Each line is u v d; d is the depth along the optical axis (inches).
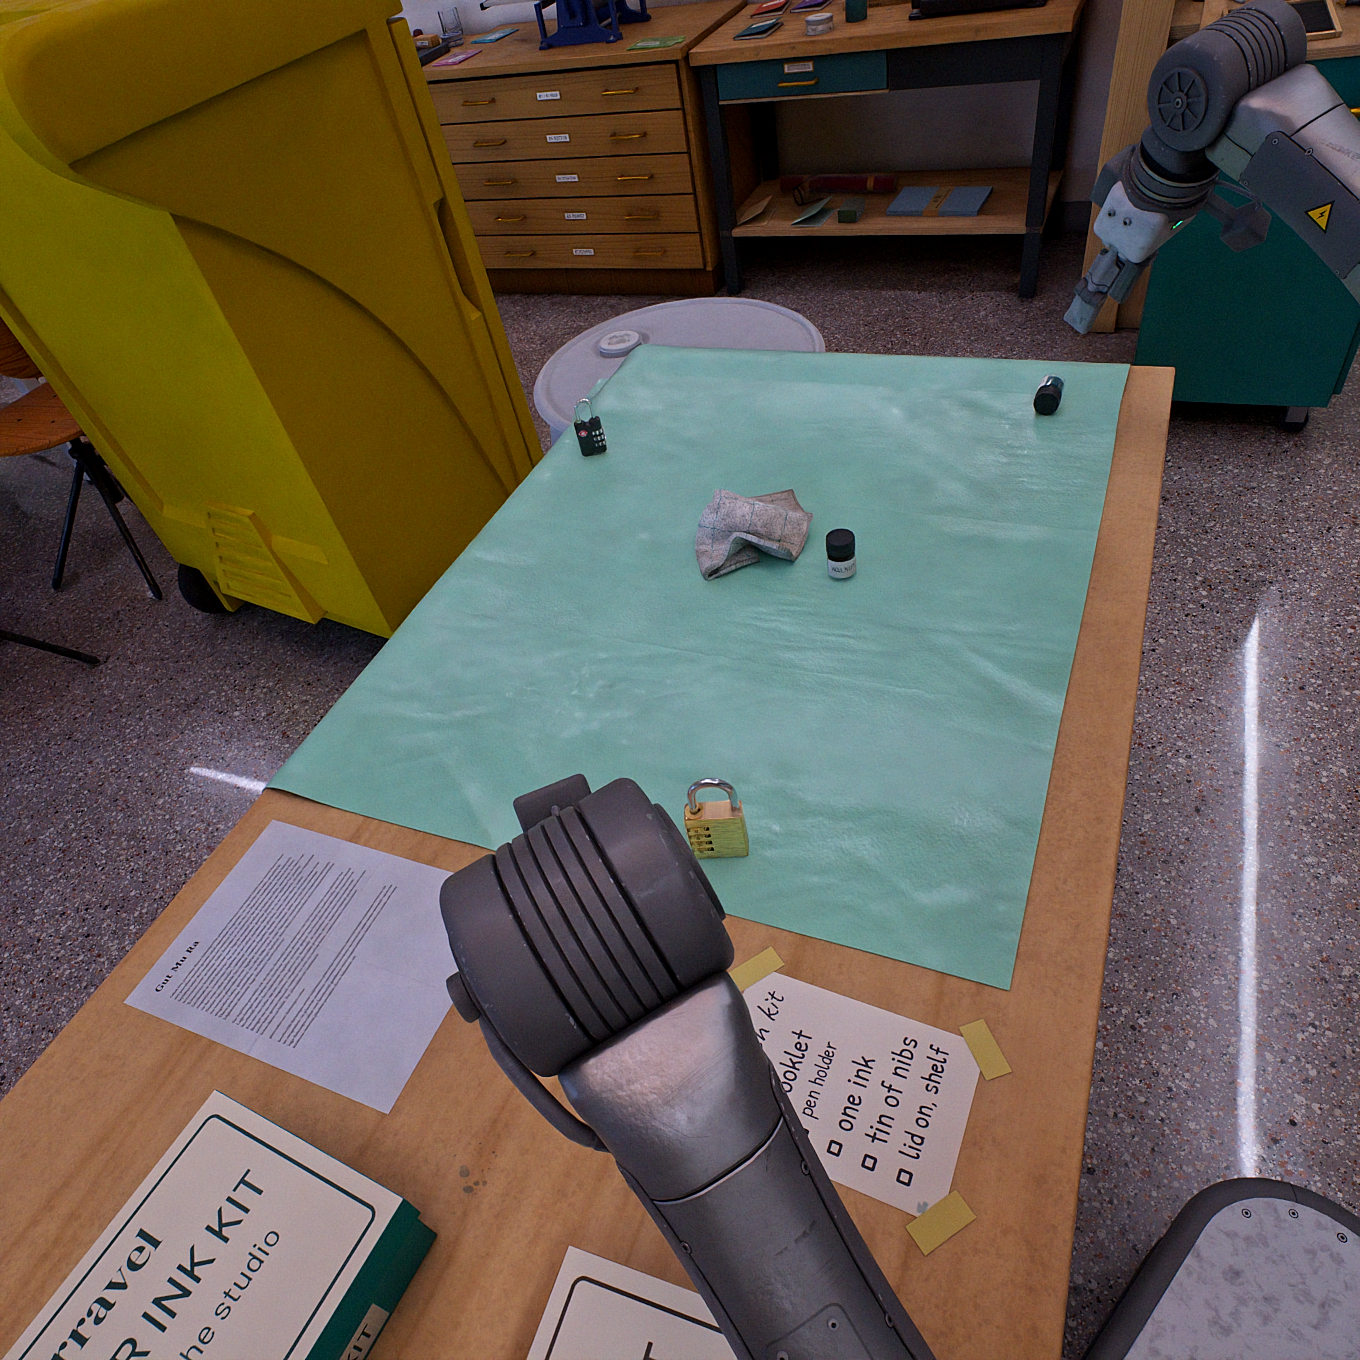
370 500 72.63
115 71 49.14
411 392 73.26
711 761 29.23
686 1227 10.22
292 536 77.02
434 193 68.44
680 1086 10.27
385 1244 18.97
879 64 107.29
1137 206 28.72
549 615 35.50
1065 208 128.86
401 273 68.56
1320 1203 38.62
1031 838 25.53
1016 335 112.92
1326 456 87.90
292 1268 18.62
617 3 124.58
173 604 101.24
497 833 28.56
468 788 30.06
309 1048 24.58
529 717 31.87
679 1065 10.38
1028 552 33.71
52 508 121.14
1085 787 26.43
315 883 28.38
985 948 23.54
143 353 68.53
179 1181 20.20
